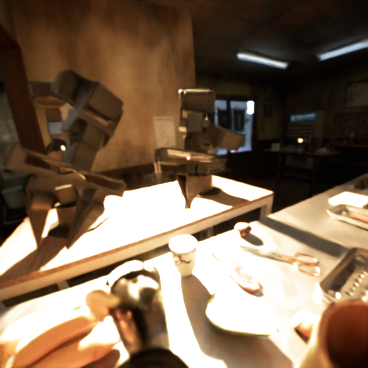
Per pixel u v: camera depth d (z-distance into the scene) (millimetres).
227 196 705
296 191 3260
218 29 1679
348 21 1434
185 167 306
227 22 1560
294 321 228
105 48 1208
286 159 4035
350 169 3108
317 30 1650
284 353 201
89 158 217
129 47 1274
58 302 306
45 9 982
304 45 2018
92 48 1173
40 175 171
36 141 1160
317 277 309
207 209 601
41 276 358
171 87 1502
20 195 2432
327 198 654
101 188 232
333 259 346
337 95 3023
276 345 212
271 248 410
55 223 568
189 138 310
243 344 220
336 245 387
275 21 1536
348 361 146
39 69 1073
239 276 328
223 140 222
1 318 269
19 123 1086
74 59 1146
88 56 1177
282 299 278
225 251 418
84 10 1078
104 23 1155
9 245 462
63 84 224
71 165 185
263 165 4260
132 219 575
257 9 1363
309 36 1789
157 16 1288
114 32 1200
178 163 298
